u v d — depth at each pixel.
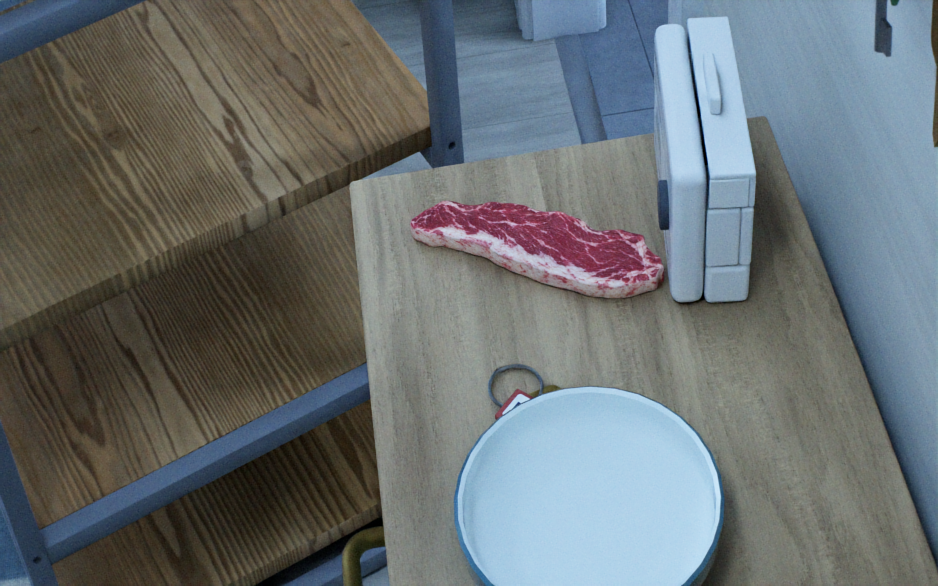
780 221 0.863
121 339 1.637
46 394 1.592
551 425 0.758
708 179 0.801
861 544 0.715
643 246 0.845
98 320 1.658
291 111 1.503
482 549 0.716
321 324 1.629
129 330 1.645
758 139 0.910
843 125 0.833
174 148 1.480
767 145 0.906
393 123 1.479
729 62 0.830
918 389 0.760
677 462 0.738
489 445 0.741
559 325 0.825
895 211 0.763
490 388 0.795
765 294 0.827
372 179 0.915
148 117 1.515
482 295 0.844
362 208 0.898
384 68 1.537
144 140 1.492
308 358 1.599
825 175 0.880
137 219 1.417
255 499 1.734
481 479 0.739
